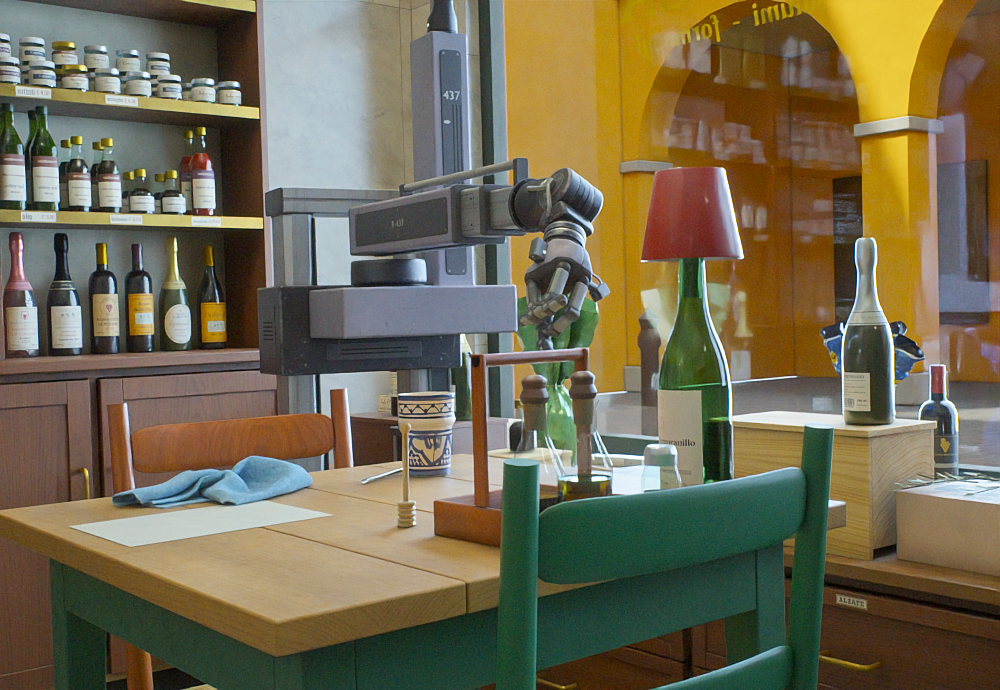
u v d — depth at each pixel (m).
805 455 1.100
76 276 3.257
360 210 2.192
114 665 2.918
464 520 1.158
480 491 1.138
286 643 0.878
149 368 2.990
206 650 1.086
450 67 2.324
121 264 3.337
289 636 0.879
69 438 2.844
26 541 1.328
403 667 1.006
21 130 3.161
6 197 2.916
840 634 1.985
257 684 1.009
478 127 3.782
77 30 3.253
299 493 1.503
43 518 1.364
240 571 1.048
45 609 2.816
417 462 1.618
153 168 3.394
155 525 1.292
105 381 2.898
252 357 3.138
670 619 1.217
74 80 3.019
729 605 1.276
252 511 1.368
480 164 3.788
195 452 1.722
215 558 1.108
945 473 2.380
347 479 1.619
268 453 1.790
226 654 1.054
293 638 0.881
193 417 3.050
